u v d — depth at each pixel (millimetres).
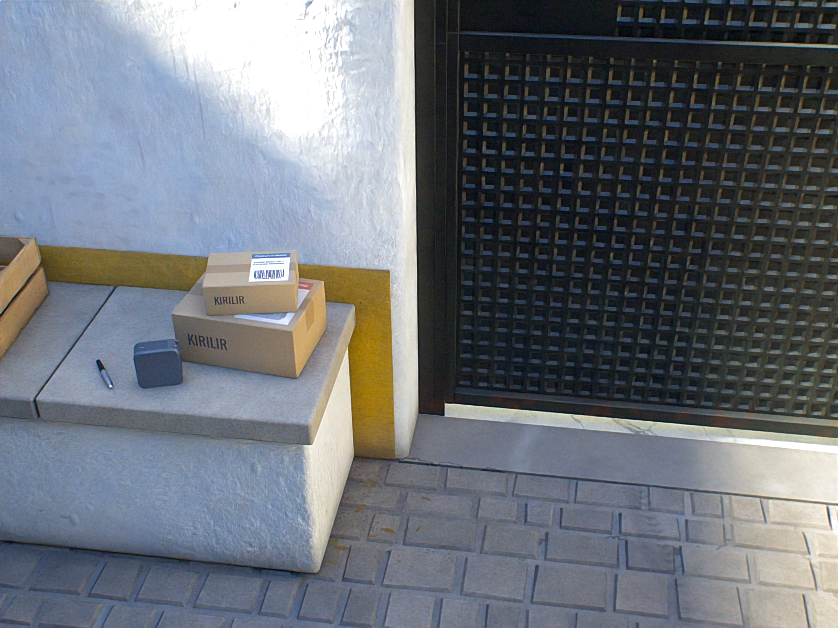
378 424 2557
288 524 2224
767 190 2305
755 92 2189
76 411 2091
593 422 2727
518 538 2392
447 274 2519
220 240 2335
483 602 2250
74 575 2315
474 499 2507
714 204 2341
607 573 2315
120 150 2247
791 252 2385
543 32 2183
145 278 2417
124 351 2218
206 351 2154
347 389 2455
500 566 2323
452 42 2200
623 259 2455
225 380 2132
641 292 2494
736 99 2207
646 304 2517
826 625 2188
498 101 2282
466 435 2688
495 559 2350
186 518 2260
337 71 2073
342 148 2165
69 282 2456
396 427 2564
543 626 2188
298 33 2043
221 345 2135
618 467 2585
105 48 2122
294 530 2232
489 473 2571
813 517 2442
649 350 2585
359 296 2356
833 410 2606
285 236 2304
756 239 2374
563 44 2169
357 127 2133
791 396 2595
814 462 2596
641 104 2240
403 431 2571
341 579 2306
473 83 2272
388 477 2561
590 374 2655
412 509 2472
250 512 2221
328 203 2242
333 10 2007
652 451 2633
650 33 2160
